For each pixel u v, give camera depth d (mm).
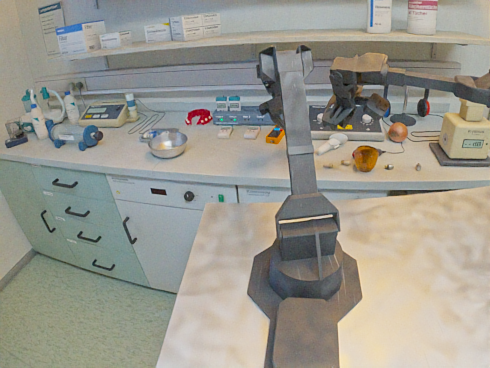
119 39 1166
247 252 549
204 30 1122
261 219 640
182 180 937
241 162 959
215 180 907
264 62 490
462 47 1086
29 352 974
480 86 420
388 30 923
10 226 1458
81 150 1118
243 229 614
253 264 509
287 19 1220
